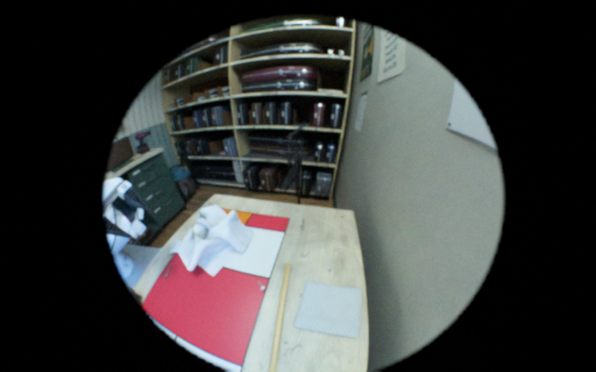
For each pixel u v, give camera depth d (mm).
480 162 122
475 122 115
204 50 881
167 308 212
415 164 295
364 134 755
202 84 1498
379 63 468
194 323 206
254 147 1702
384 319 279
